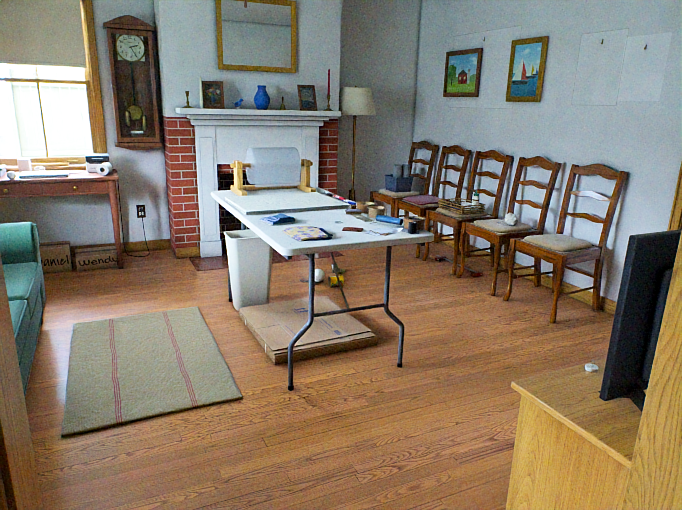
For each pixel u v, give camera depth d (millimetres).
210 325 3191
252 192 3449
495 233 3742
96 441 2090
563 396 1446
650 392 1064
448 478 1936
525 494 1528
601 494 1280
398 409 2366
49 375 2573
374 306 2574
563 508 1398
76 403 2326
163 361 2728
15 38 3897
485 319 3393
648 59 3148
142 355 2785
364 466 1988
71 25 4021
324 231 2395
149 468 1946
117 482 1871
